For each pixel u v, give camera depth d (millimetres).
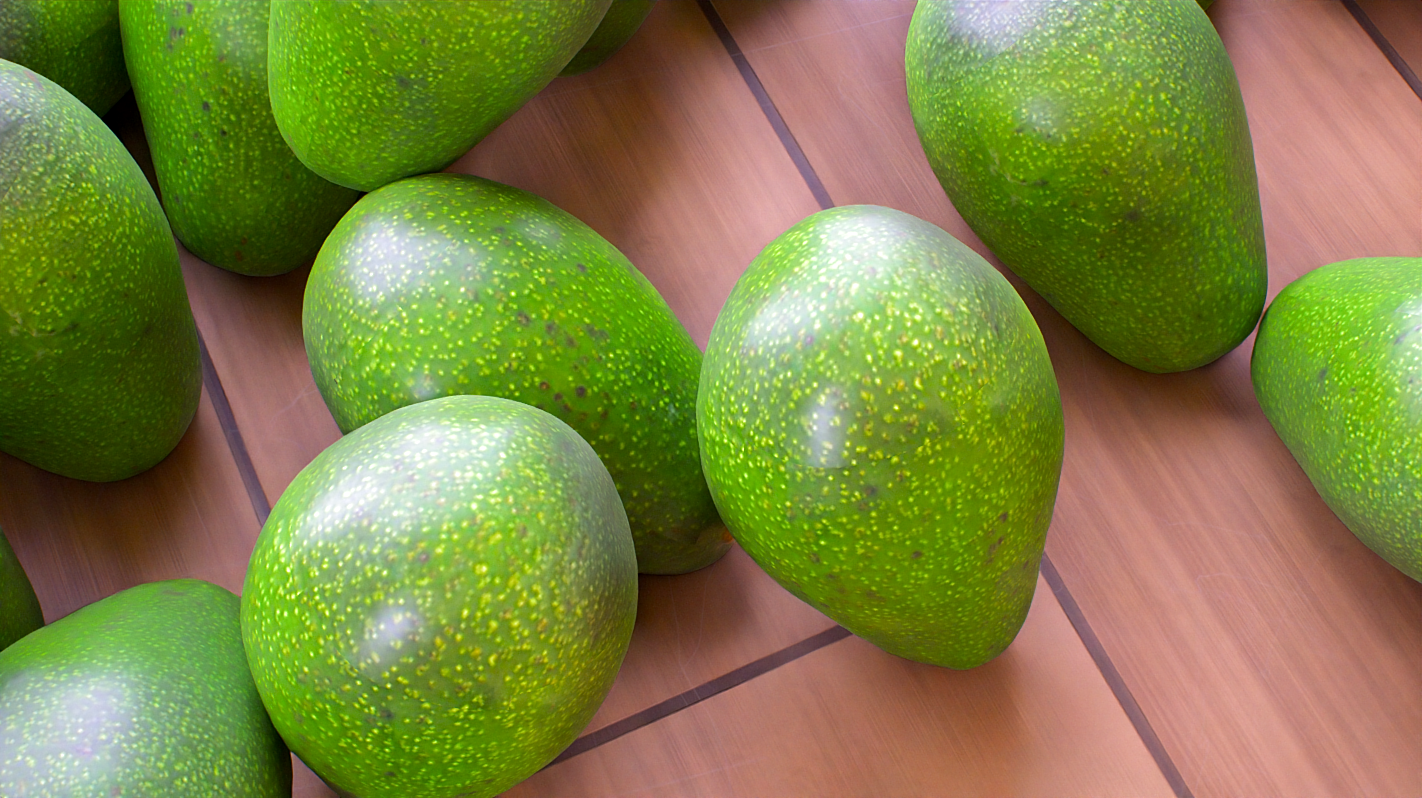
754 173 461
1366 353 372
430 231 370
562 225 382
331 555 313
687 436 380
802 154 464
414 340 364
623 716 396
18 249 356
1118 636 404
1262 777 389
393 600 308
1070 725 395
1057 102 388
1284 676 400
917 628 364
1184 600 408
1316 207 456
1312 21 483
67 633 344
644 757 391
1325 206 456
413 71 362
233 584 410
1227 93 399
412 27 355
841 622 368
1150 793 388
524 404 335
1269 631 404
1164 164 391
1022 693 398
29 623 374
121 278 373
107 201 369
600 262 380
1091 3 388
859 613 357
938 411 330
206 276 448
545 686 319
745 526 352
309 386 433
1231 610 407
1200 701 397
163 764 320
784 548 347
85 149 368
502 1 353
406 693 312
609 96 472
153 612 355
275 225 422
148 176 461
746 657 402
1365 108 470
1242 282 407
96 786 314
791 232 349
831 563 344
